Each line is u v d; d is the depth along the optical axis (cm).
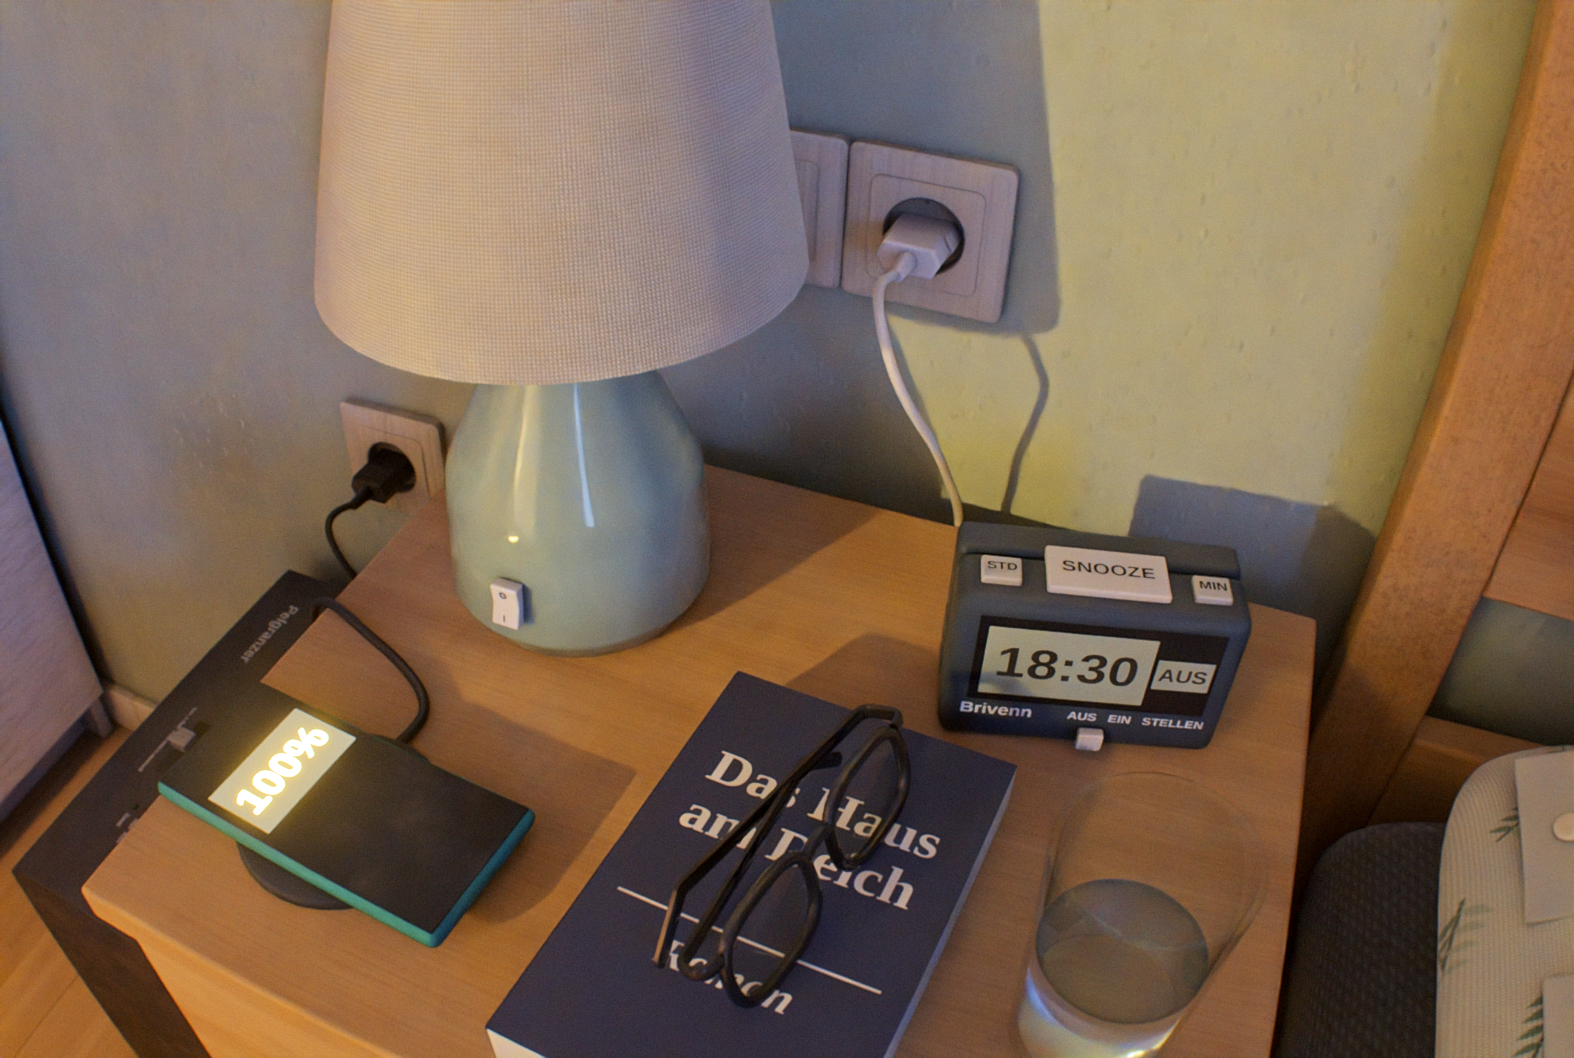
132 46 70.2
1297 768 52.1
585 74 37.6
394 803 46.7
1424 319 53.3
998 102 55.2
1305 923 61.6
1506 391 48.9
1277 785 51.3
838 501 65.9
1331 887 59.7
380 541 88.6
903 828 46.1
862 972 41.0
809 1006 39.9
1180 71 51.2
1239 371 58.5
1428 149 48.8
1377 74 47.9
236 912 43.9
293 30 65.6
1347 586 63.0
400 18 36.9
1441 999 43.0
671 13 38.1
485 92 37.4
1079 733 51.6
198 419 88.7
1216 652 48.7
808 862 41.1
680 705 54.1
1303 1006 55.8
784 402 69.2
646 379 52.6
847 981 40.7
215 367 84.6
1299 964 59.9
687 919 42.5
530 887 46.2
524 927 44.7
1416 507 53.7
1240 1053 41.0
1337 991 53.4
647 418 52.4
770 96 43.6
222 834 46.8
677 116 39.7
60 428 97.1
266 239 75.7
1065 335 60.9
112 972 69.6
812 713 50.5
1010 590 48.9
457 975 42.8
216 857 45.8
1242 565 64.7
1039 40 52.7
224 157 72.9
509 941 44.2
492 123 37.9
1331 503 60.6
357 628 55.9
